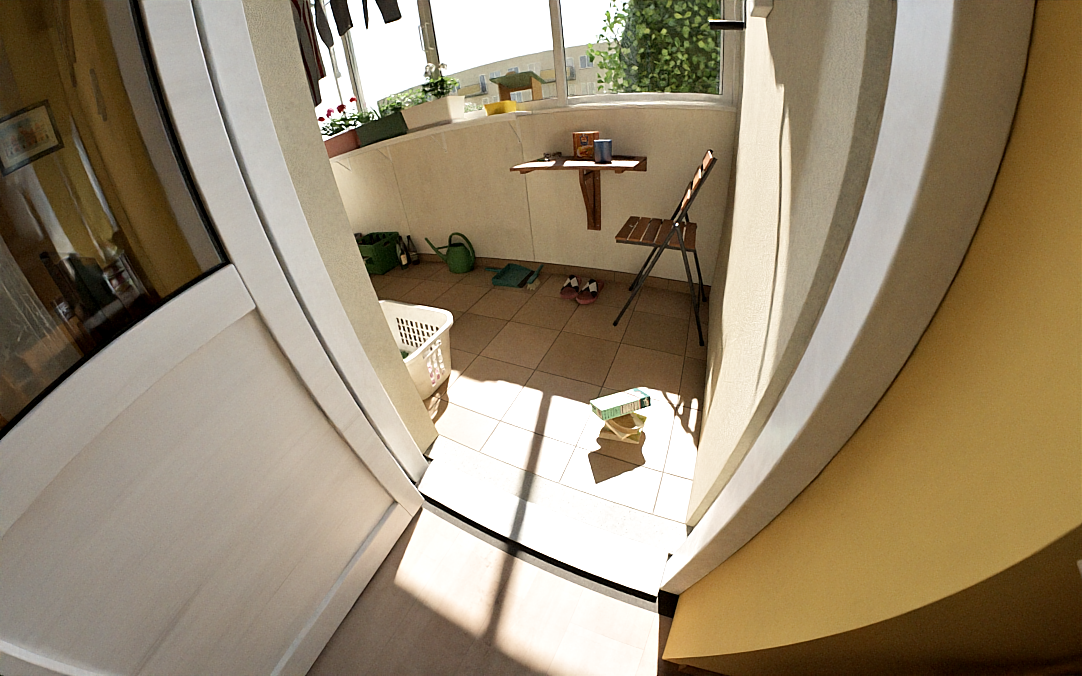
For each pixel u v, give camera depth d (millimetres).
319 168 550
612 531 805
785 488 287
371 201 2432
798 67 336
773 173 530
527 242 2042
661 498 859
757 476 316
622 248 1776
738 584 353
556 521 844
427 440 1087
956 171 85
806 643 168
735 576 376
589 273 1965
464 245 2202
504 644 600
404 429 896
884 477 157
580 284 1933
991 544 57
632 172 1489
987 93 52
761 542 338
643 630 590
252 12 303
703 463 809
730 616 330
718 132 1181
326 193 583
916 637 99
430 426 1090
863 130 202
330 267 641
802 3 266
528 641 603
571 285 1808
